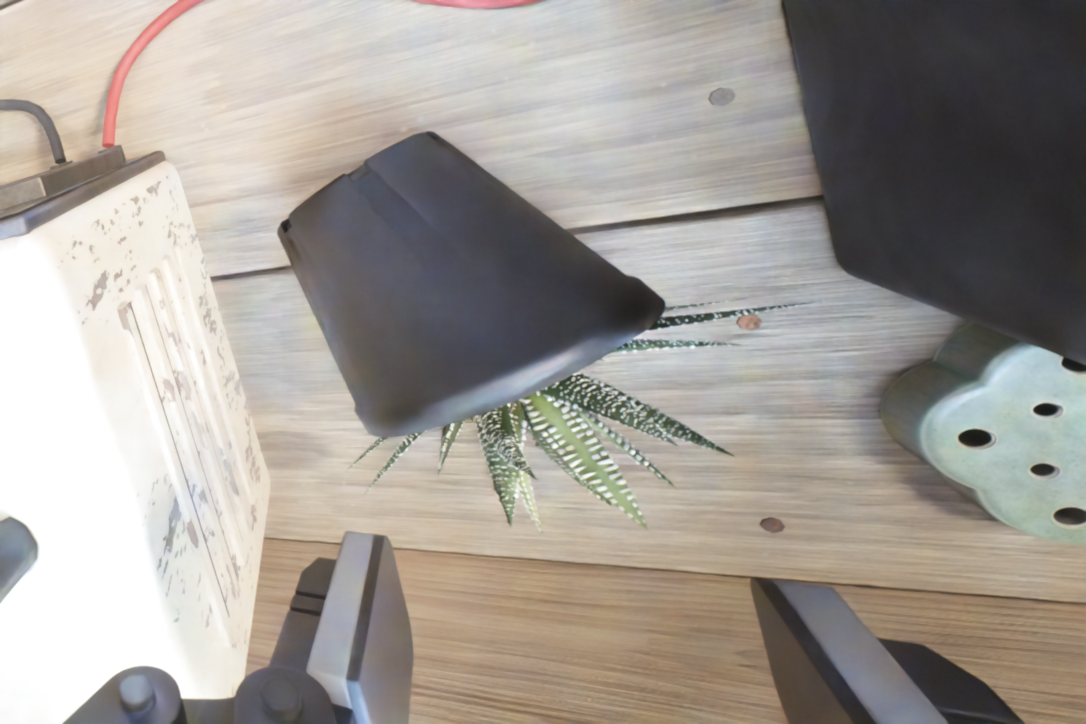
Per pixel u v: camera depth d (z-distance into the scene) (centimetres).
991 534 17.9
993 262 13.1
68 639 15.4
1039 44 11.1
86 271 14.7
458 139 21.5
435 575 24.0
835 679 6.1
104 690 8.1
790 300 18.6
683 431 14.6
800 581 20.0
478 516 24.2
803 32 16.4
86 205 16.4
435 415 15.7
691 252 19.3
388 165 17.5
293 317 25.5
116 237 17.0
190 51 24.8
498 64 20.4
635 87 19.0
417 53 21.4
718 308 19.4
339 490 26.5
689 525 21.1
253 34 23.6
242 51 23.9
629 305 14.6
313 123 23.4
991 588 18.2
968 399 16.3
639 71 18.9
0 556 14.1
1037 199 11.9
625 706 17.8
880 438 18.4
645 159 19.3
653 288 20.0
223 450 20.7
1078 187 11.2
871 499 18.9
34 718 16.7
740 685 17.6
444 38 20.9
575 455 16.3
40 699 16.4
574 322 14.4
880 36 14.2
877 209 15.7
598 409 14.2
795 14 16.5
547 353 14.3
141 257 18.4
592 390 14.6
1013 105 11.9
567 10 19.3
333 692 7.6
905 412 17.4
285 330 25.8
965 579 18.4
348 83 22.6
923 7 13.0
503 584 22.8
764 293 18.8
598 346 14.0
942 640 17.3
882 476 18.6
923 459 17.3
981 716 5.8
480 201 16.5
